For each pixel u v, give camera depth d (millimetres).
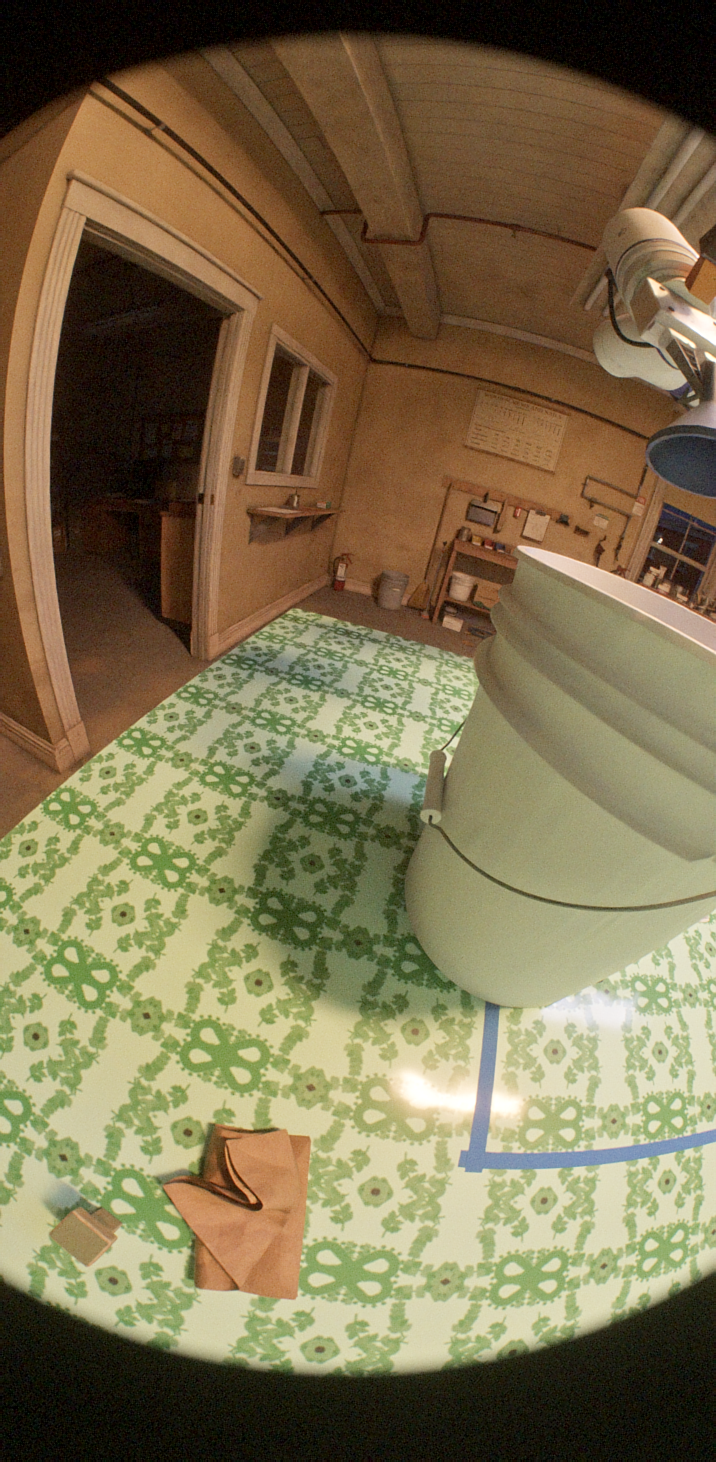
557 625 178
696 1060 199
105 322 1977
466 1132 178
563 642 173
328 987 285
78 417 3501
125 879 327
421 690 784
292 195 895
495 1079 219
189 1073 195
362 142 483
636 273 146
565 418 2688
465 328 2491
